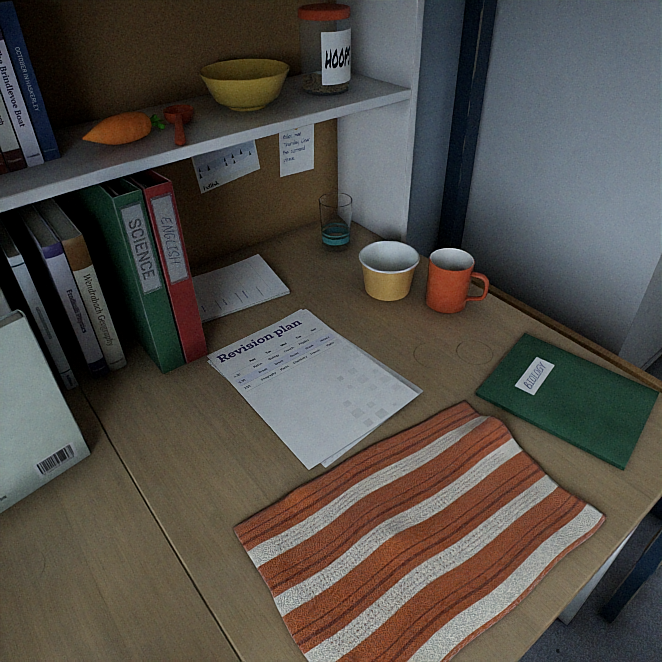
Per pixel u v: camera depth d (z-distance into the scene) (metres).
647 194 1.228
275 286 1.047
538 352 0.885
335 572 0.604
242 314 0.992
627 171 1.244
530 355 0.880
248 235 1.168
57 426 0.680
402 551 0.621
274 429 0.774
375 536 0.638
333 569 0.607
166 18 0.840
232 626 0.562
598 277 1.423
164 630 0.558
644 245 1.284
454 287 0.943
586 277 1.453
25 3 0.711
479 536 0.635
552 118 1.342
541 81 1.323
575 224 1.414
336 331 0.949
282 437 0.762
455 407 0.797
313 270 1.105
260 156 1.086
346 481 0.700
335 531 0.644
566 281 1.511
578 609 1.176
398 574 0.602
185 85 0.916
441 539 0.633
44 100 0.789
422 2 0.873
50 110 0.802
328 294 1.038
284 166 1.135
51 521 0.660
